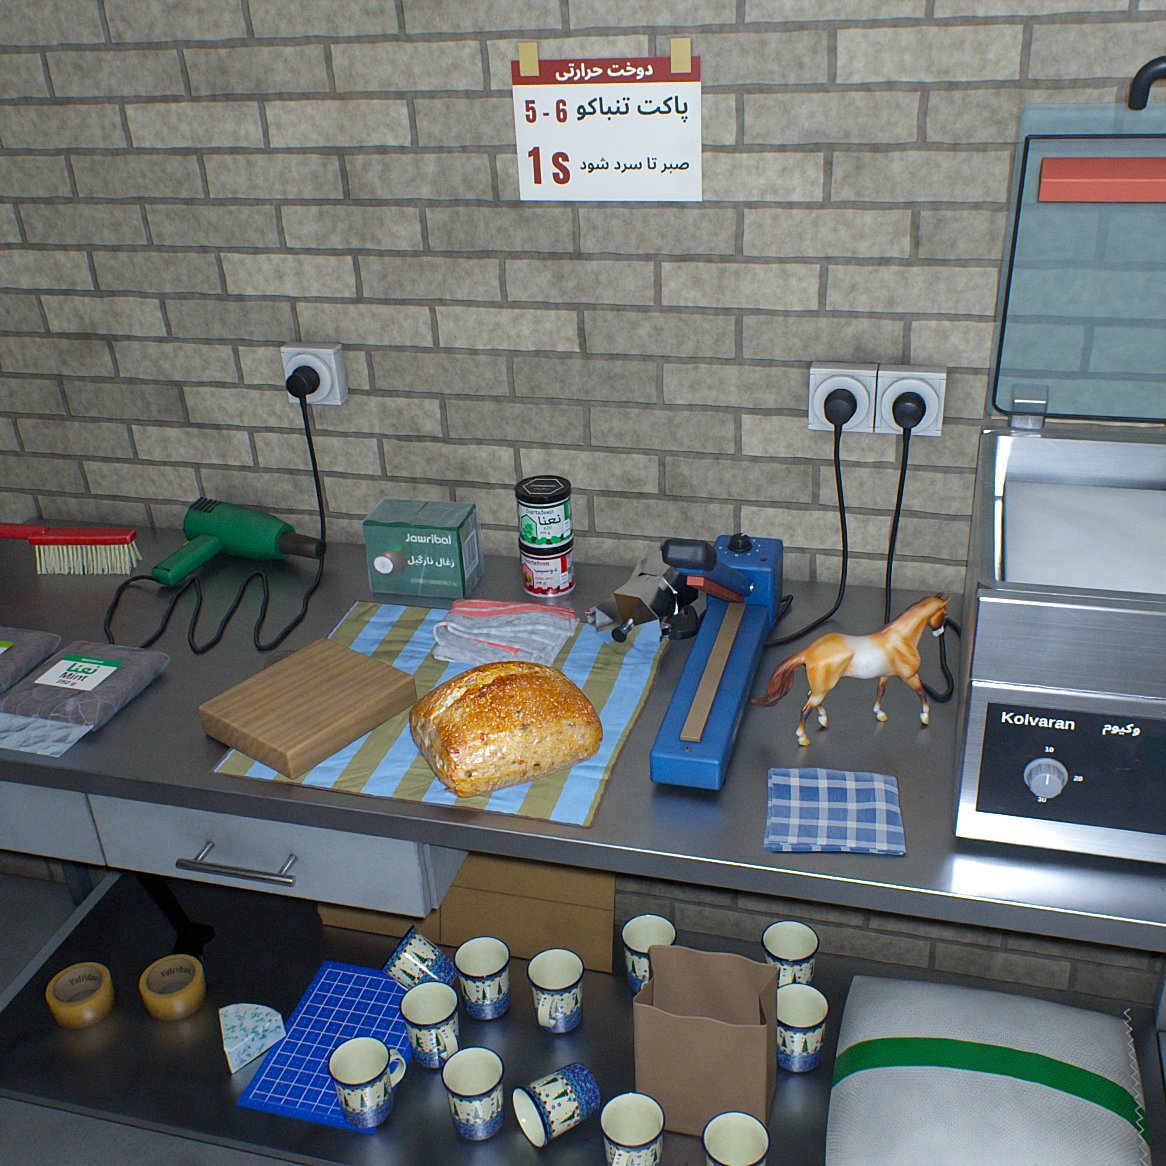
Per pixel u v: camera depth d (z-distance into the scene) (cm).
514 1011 203.6
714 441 176.5
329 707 151.6
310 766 147.1
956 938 205.2
